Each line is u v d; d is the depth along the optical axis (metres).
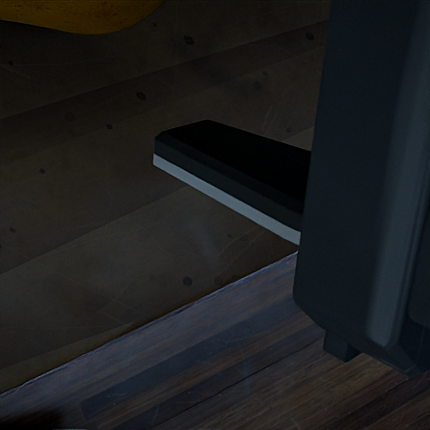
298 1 0.310
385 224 0.143
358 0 0.134
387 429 1.428
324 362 1.371
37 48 0.270
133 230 0.285
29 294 0.271
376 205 0.143
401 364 0.159
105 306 0.281
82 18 0.235
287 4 0.308
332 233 0.152
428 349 0.162
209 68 0.295
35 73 0.270
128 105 0.283
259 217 0.181
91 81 0.278
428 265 0.142
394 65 0.133
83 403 1.204
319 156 0.149
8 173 0.267
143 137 0.286
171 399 1.260
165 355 1.255
